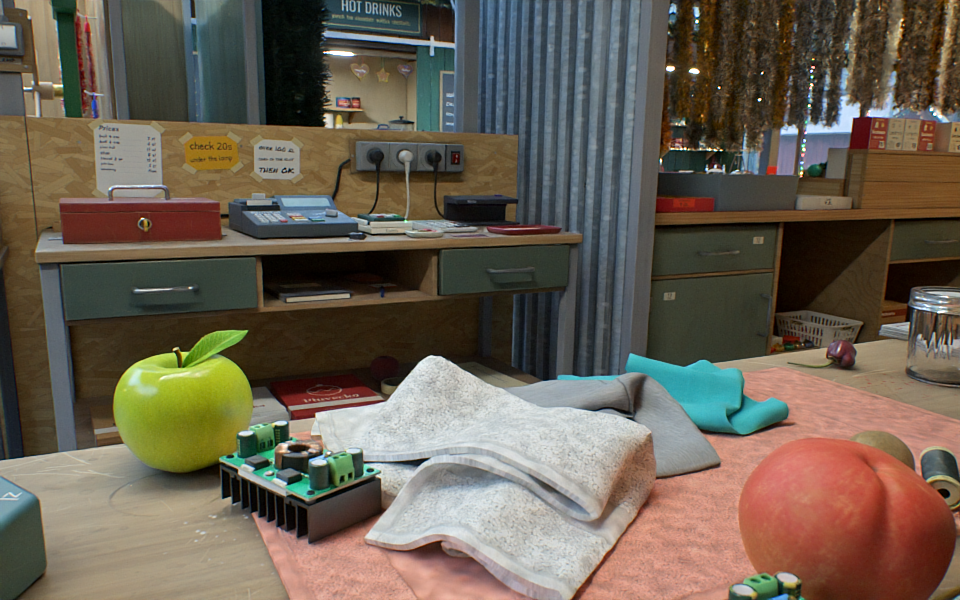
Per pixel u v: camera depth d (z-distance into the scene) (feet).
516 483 1.284
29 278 6.099
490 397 1.620
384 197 7.328
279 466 1.329
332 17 18.843
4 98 5.839
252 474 1.325
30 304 6.138
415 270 6.229
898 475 1.045
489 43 8.429
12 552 1.085
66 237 5.015
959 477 1.460
